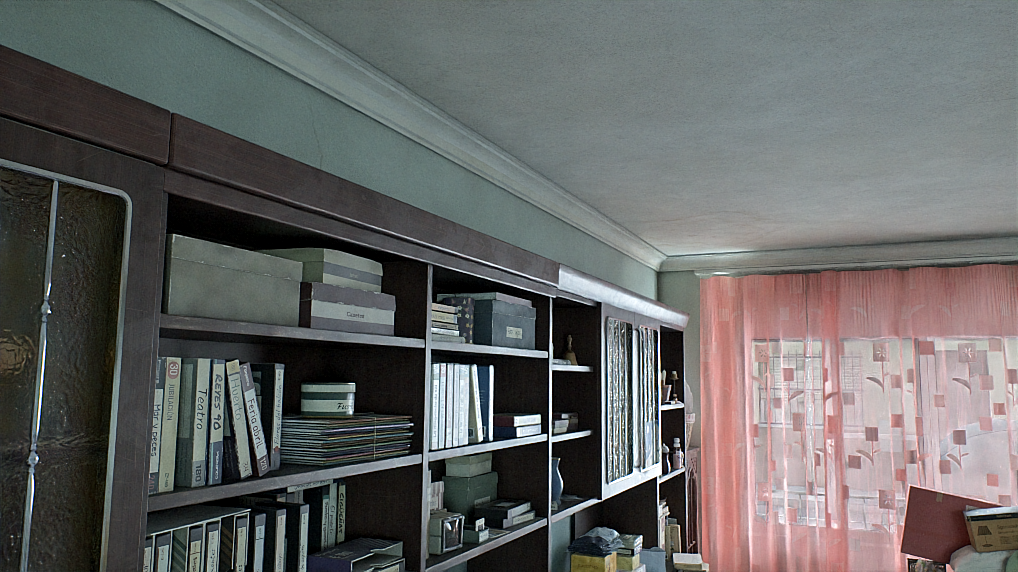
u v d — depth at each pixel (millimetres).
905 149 2536
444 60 1869
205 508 1259
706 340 4589
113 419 966
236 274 1245
